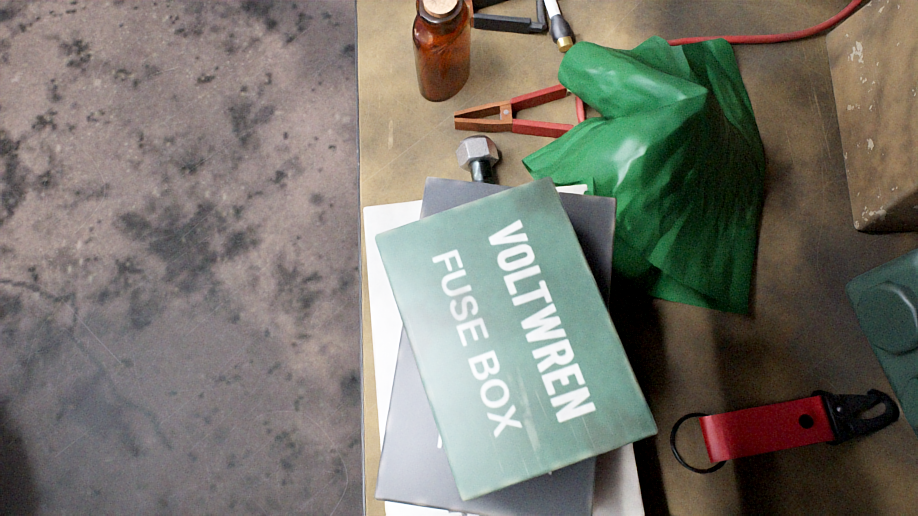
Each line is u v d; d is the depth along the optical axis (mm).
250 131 1441
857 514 420
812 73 505
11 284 1356
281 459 1256
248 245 1371
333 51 1491
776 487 425
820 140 490
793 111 496
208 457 1259
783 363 446
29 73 1488
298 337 1318
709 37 509
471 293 272
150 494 1242
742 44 512
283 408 1281
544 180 286
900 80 424
